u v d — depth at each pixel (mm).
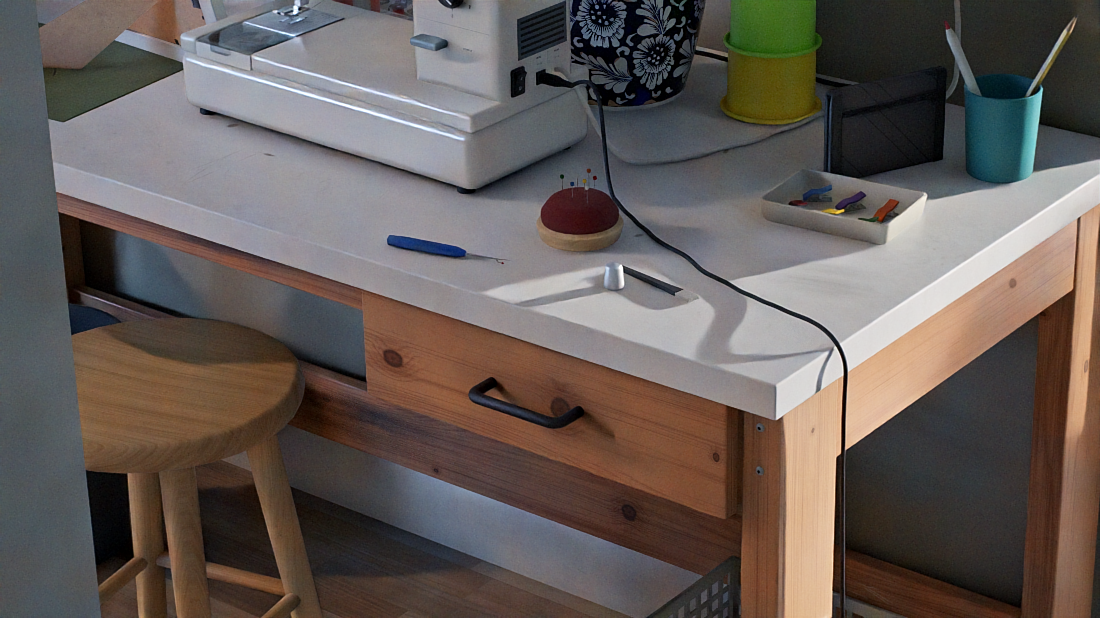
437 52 2485
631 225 2404
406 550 3377
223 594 3287
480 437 3220
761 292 2265
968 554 2878
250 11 2717
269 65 2585
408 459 3315
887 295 2254
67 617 94
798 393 2134
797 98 2626
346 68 2552
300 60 2576
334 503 3493
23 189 87
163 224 2505
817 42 2639
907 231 2379
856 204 2412
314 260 2391
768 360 2145
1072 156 2536
